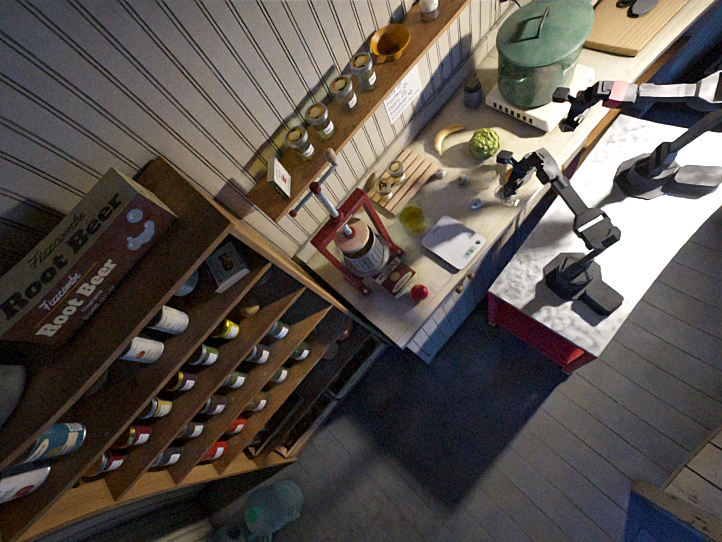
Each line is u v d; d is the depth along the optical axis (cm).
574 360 186.4
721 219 222.4
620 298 151.6
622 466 199.3
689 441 196.6
